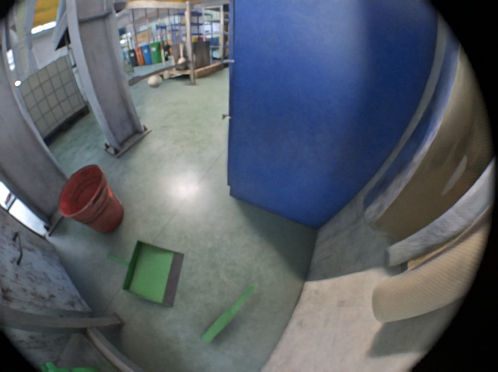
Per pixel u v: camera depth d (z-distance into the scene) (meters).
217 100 1.591
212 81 2.144
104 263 0.520
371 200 0.190
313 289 0.393
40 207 0.527
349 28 0.140
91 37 0.452
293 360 0.184
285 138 0.422
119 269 0.515
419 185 0.083
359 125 0.275
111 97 0.839
